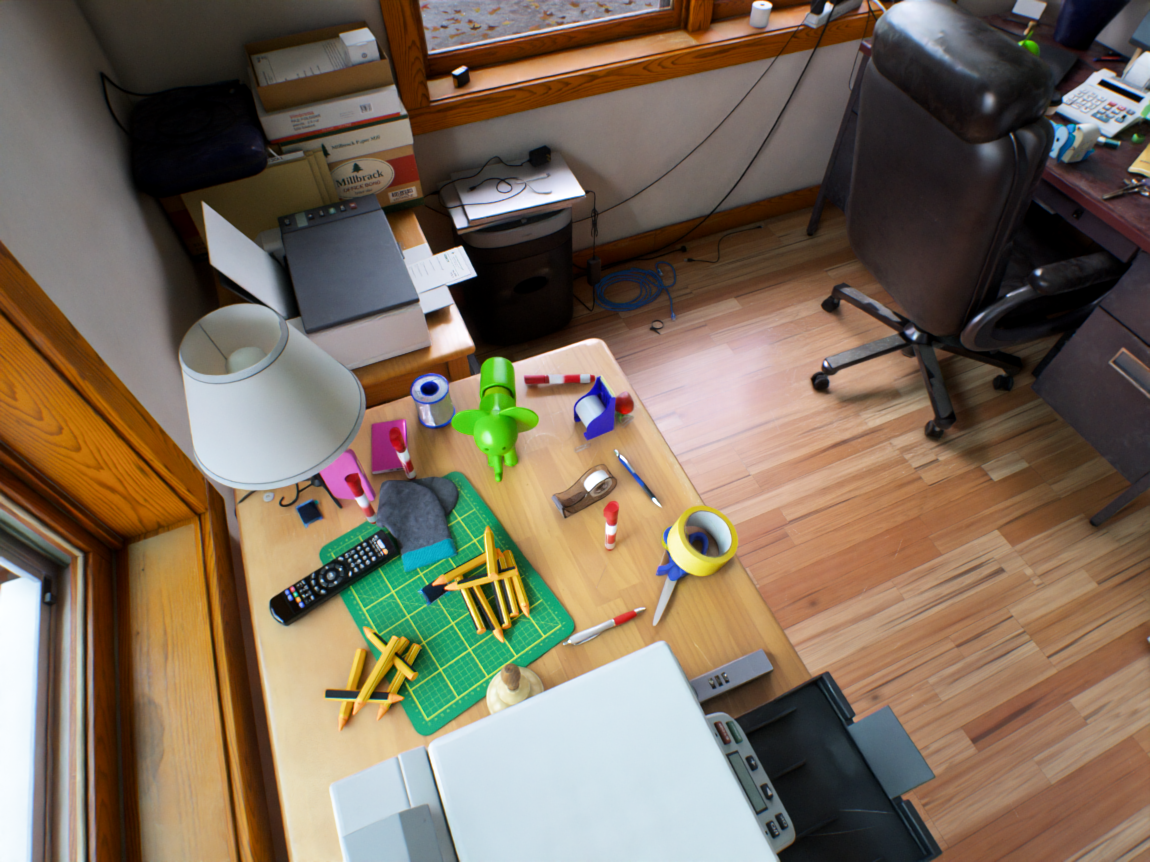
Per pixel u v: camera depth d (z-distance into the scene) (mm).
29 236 829
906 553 1875
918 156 1493
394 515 1074
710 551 1067
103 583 978
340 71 1456
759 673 937
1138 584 1814
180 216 1545
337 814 679
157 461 960
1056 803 1501
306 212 1536
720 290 2515
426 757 718
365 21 1597
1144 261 1558
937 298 1671
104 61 1438
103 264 1046
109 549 1029
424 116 1859
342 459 1019
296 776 875
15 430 817
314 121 1496
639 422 1219
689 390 2228
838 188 2452
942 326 1732
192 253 1625
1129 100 1811
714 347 2343
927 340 2146
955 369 2281
